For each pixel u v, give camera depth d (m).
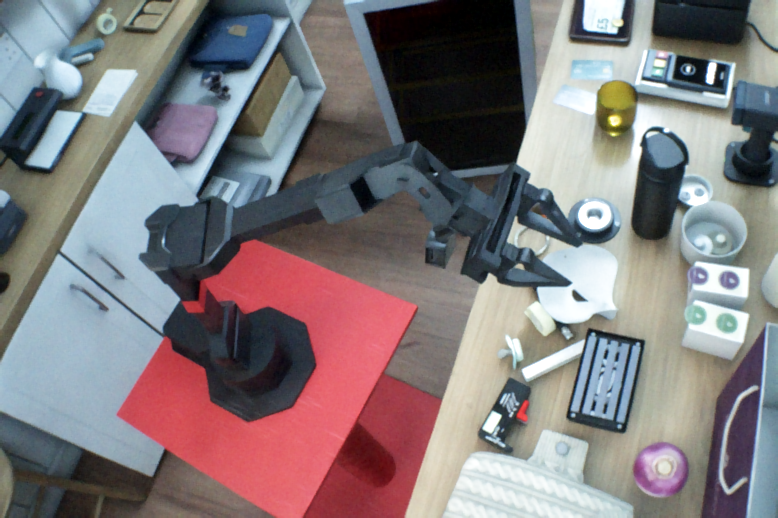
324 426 1.146
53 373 1.604
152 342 1.958
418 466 1.978
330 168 2.603
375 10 1.772
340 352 1.207
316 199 0.734
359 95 2.754
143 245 1.843
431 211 0.733
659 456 0.938
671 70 1.290
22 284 1.482
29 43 1.768
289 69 2.639
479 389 1.118
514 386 1.085
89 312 1.690
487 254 0.701
